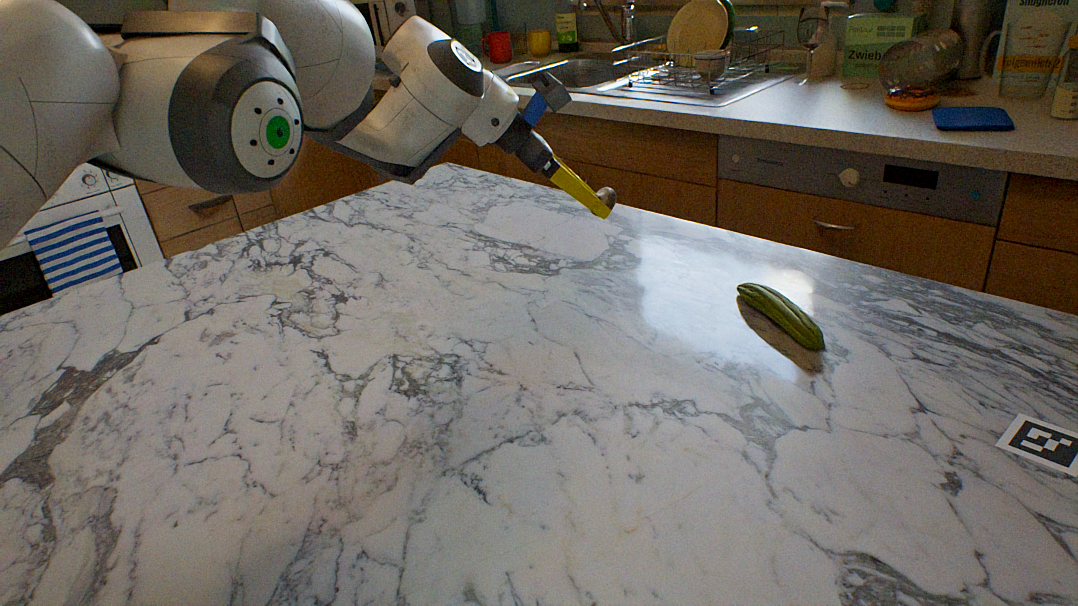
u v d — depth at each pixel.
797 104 1.603
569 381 0.881
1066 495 0.645
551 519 0.680
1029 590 0.563
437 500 0.718
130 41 0.500
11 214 0.410
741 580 0.598
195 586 0.649
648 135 1.785
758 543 0.630
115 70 0.457
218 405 0.909
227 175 0.490
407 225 1.414
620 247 1.221
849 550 0.614
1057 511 0.630
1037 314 0.912
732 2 2.058
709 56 1.685
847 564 0.602
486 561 0.642
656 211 1.869
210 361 1.011
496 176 1.639
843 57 1.780
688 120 1.636
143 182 2.186
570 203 1.435
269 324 1.094
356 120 0.726
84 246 2.060
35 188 0.419
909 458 0.706
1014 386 0.789
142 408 0.920
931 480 0.677
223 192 0.515
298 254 1.335
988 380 0.802
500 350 0.961
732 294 1.036
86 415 0.918
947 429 0.737
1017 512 0.633
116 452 0.841
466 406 0.855
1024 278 1.311
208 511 0.736
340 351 1.000
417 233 1.371
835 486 0.682
